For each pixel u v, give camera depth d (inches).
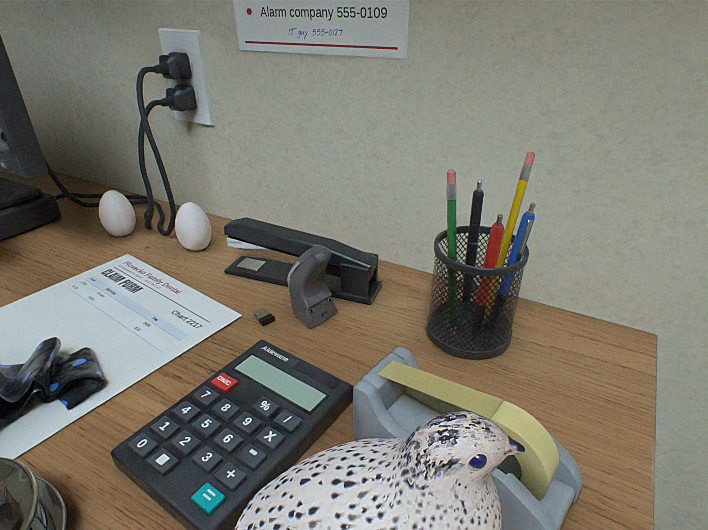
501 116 17.79
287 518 8.29
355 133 21.14
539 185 18.26
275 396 14.72
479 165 19.05
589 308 19.54
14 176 33.39
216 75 23.46
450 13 17.04
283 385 15.07
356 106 20.52
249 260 22.63
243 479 12.16
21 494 10.67
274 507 8.62
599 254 18.34
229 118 24.32
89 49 27.06
